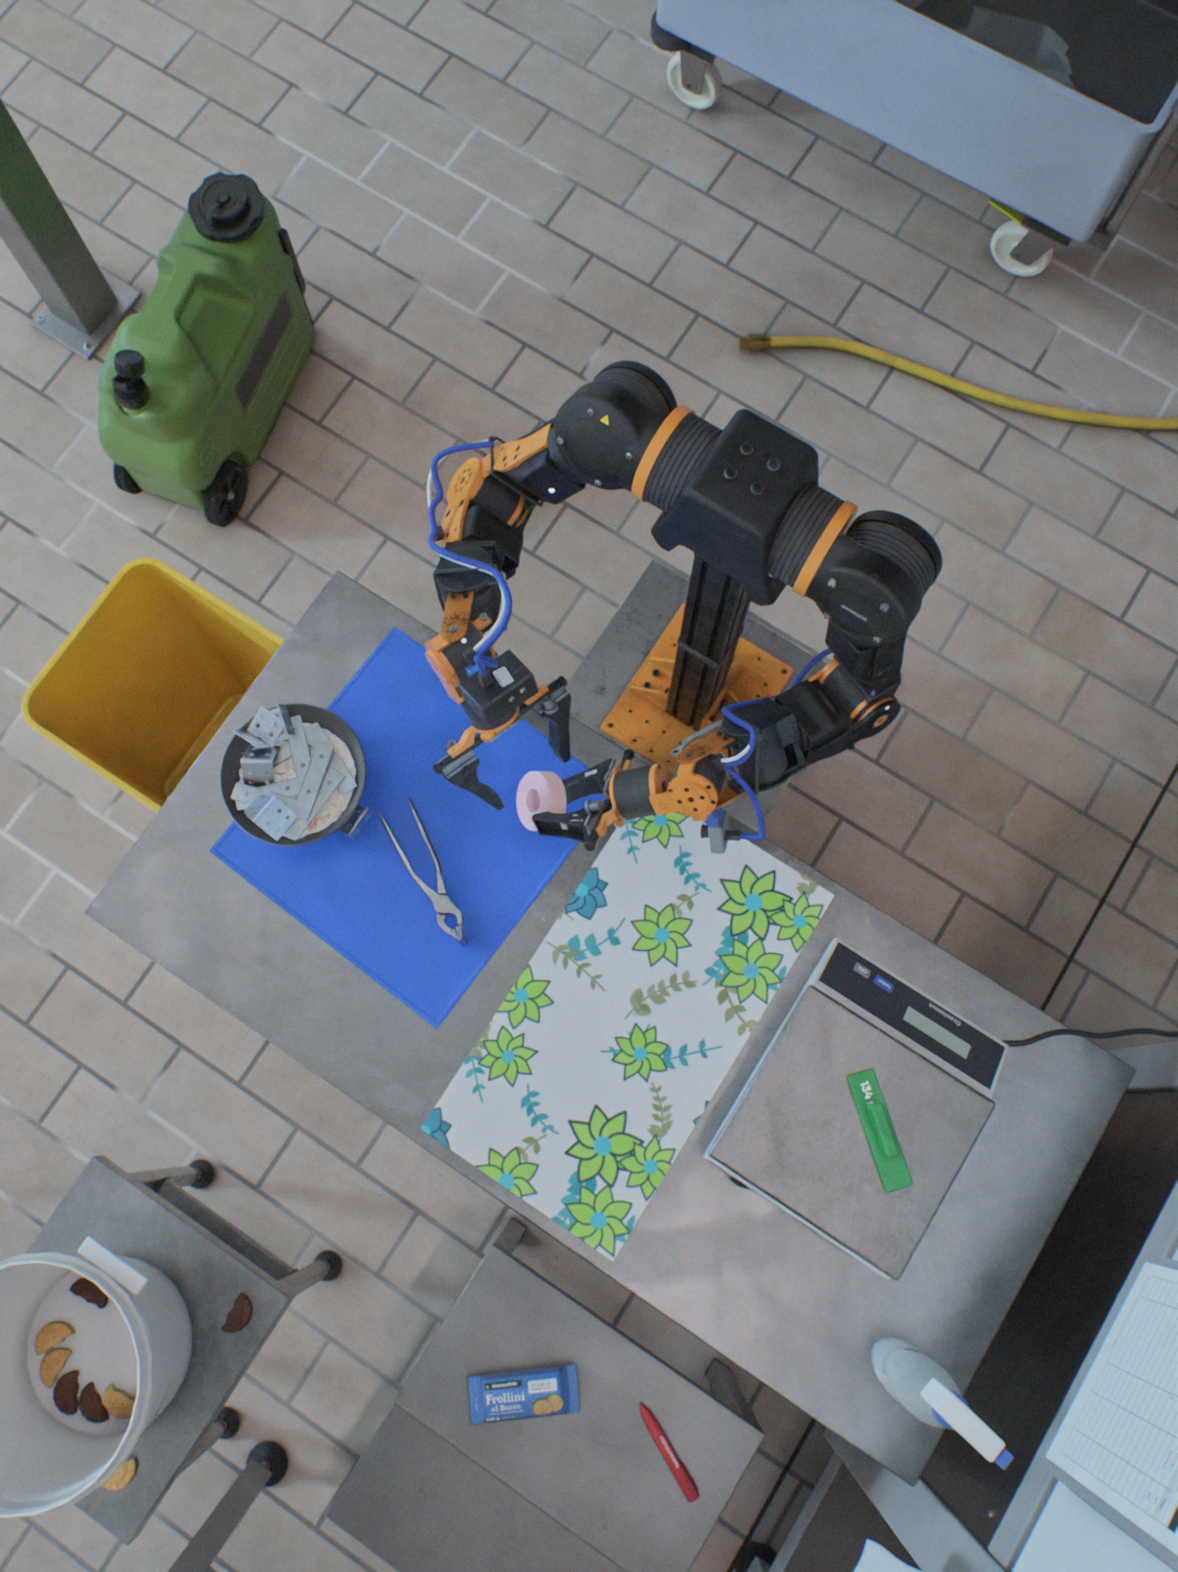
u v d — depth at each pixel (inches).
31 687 76.48
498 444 103.82
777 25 96.63
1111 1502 43.69
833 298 106.69
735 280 107.17
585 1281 88.79
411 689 67.92
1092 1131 62.37
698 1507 68.27
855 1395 59.69
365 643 68.60
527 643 99.80
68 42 113.37
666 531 53.60
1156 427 102.95
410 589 100.94
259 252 93.05
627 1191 61.88
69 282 100.38
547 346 105.87
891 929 64.76
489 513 57.44
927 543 50.21
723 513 49.42
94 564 101.67
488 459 58.17
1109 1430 46.55
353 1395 87.21
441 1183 90.40
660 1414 69.36
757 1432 69.11
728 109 111.13
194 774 66.98
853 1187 58.54
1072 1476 47.09
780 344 104.84
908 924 94.40
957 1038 61.82
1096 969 93.51
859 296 106.71
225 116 111.41
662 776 58.16
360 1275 89.01
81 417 104.72
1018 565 100.96
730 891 65.26
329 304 106.97
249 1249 79.66
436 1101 62.98
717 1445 68.97
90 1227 71.13
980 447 103.38
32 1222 90.03
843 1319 60.47
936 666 99.06
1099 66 102.01
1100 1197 64.67
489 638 53.98
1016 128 92.65
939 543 101.46
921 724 97.98
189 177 109.99
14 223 92.59
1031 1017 63.68
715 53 102.40
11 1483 60.86
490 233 108.43
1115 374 104.81
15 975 94.10
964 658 99.20
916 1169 58.70
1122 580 100.59
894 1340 58.97
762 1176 58.69
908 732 97.84
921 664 99.11
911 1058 59.87
